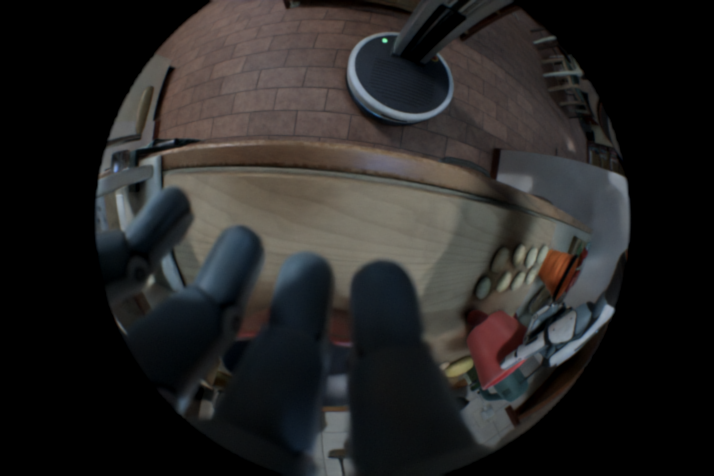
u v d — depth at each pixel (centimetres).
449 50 76.8
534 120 98.8
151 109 43.3
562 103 84.8
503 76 83.8
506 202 16.4
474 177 14.8
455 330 19.5
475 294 17.4
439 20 28.8
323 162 12.9
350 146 12.9
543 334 7.8
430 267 14.9
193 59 48.8
